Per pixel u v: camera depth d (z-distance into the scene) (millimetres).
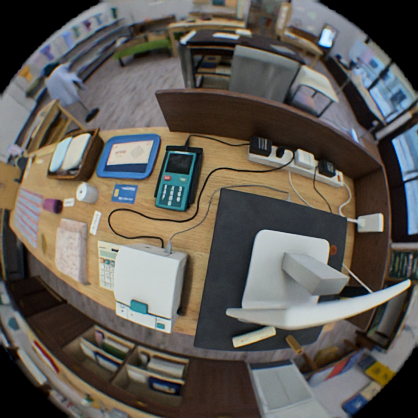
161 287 240
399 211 990
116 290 239
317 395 460
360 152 236
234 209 271
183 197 338
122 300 241
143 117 1400
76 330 820
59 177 322
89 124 1435
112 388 403
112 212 372
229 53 665
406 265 586
